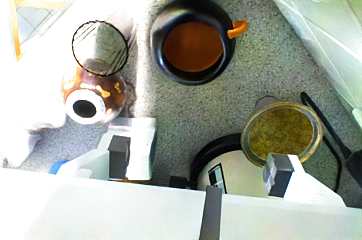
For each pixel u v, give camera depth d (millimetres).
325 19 200
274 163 163
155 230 106
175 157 558
